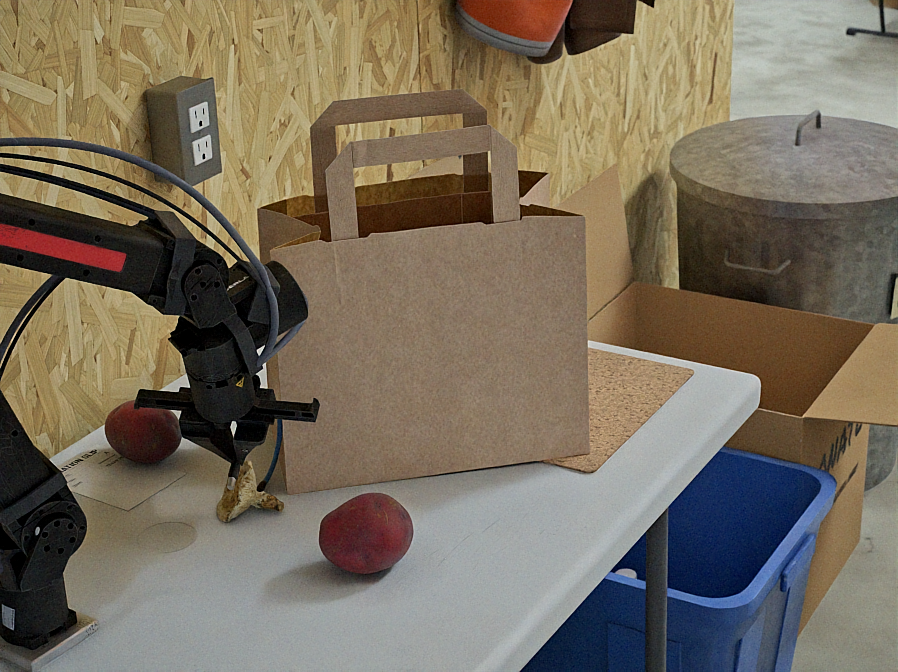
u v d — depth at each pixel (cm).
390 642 151.0
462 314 171.9
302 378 170.3
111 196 147.0
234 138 208.3
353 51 227.4
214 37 201.2
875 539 303.9
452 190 182.2
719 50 342.0
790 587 246.2
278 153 216.8
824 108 535.7
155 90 191.4
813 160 297.9
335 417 172.8
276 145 216.1
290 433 172.5
